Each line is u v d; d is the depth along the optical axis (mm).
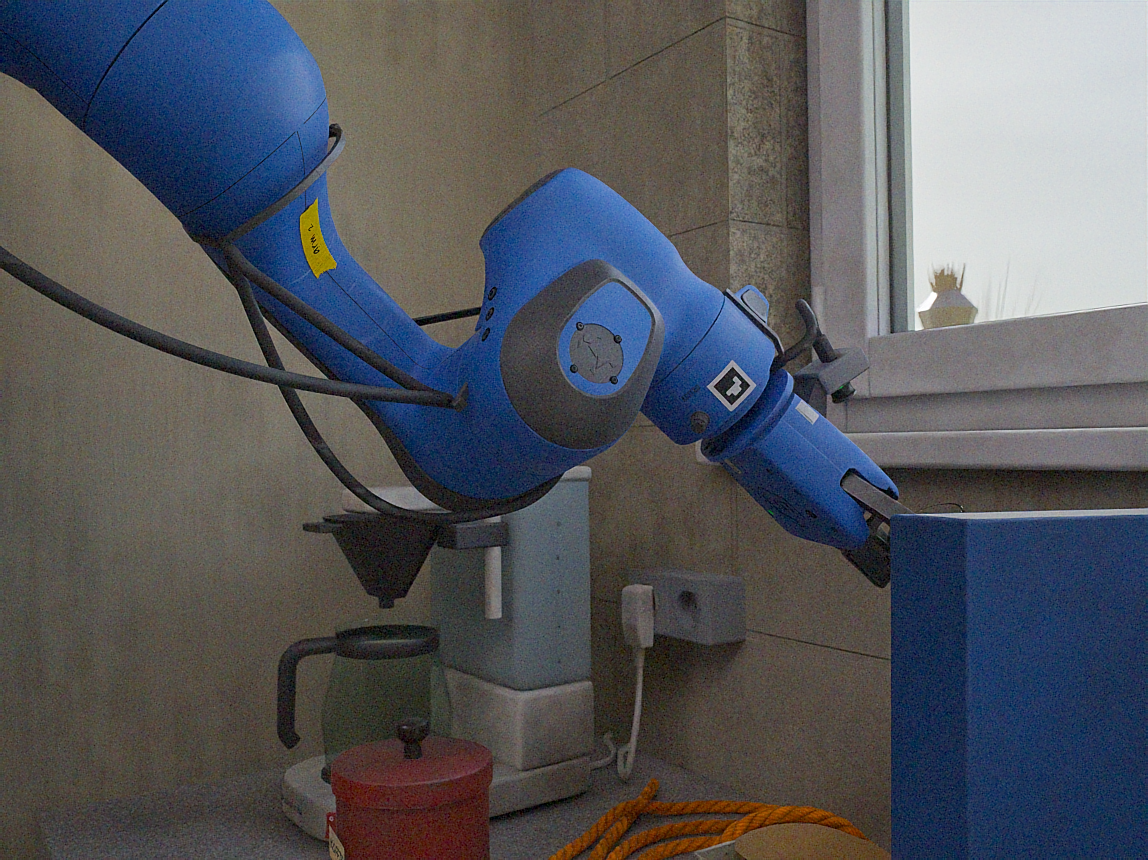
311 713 1245
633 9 1233
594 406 536
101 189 1128
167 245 1164
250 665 1206
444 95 1356
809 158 1152
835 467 625
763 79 1122
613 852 893
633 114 1234
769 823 770
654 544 1204
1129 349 829
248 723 1204
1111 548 544
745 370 612
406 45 1327
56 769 1095
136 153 496
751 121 1111
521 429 539
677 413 621
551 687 1044
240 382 1206
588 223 583
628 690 1249
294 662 989
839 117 1085
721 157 1102
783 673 1028
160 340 425
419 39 1337
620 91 1256
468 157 1373
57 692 1096
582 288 550
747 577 1071
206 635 1180
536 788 1025
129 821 1016
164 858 923
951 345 970
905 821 537
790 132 1142
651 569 1157
